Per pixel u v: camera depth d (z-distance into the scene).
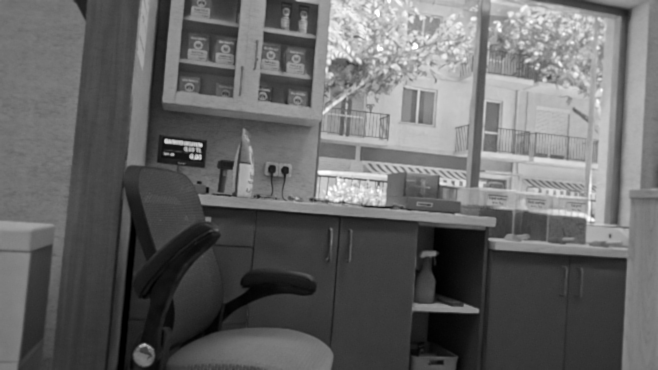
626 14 3.748
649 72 3.574
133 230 2.458
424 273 2.654
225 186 2.923
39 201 2.711
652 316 1.528
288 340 1.819
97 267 1.691
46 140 2.726
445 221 2.528
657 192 1.541
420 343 2.850
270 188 2.978
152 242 1.601
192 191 2.075
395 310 2.492
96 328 1.685
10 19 2.702
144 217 1.602
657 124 3.577
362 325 2.454
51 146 2.730
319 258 2.417
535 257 2.666
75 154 1.685
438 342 2.988
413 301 2.669
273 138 2.989
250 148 2.435
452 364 2.656
